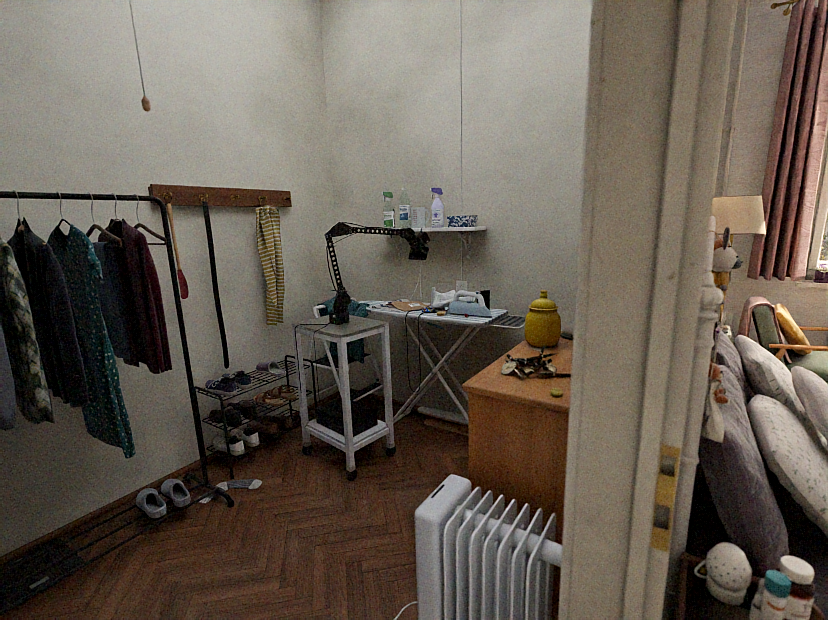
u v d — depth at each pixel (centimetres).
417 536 124.0
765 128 341.1
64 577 172.2
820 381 145.5
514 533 117.3
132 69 212.4
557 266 248.6
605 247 67.2
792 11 305.1
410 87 278.5
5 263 142.1
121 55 207.9
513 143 248.5
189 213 242.8
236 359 277.4
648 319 65.9
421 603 128.8
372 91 295.4
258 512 217.5
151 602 167.0
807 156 311.8
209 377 262.8
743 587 95.3
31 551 192.4
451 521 119.9
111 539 201.7
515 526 117.7
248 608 164.4
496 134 253.1
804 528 128.6
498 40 241.7
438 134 274.0
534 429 132.9
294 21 289.3
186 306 246.6
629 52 60.4
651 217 62.9
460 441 281.0
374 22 283.7
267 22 272.3
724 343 177.3
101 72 201.8
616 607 78.4
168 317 238.7
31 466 194.3
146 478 237.3
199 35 237.8
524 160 247.0
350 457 237.2
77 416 207.2
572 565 81.8
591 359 71.9
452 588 125.0
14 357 162.3
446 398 312.7
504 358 167.9
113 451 222.0
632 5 59.1
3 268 142.1
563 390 135.3
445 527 118.2
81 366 161.4
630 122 62.0
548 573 120.0
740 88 344.6
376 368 328.3
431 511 122.4
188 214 242.4
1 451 185.2
